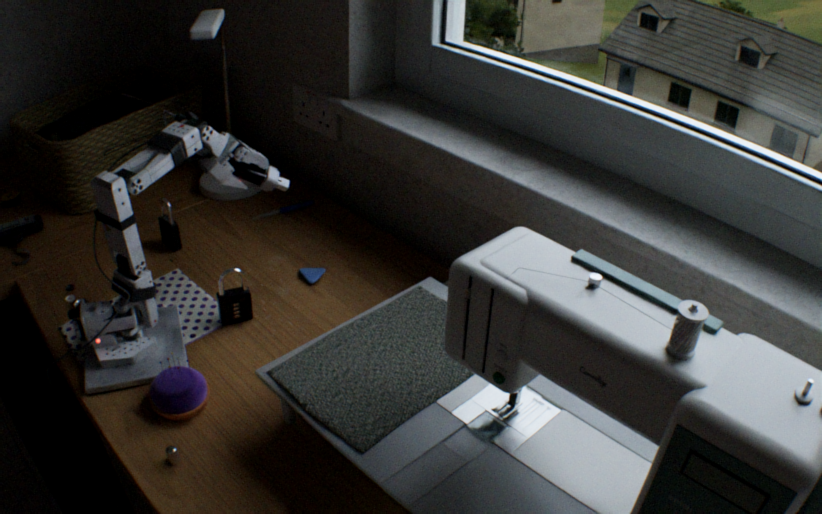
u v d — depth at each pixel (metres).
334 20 1.171
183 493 0.710
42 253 1.105
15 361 1.691
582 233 0.937
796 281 0.780
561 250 0.651
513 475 0.666
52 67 1.472
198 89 1.370
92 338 0.855
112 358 0.852
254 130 1.518
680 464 0.491
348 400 0.746
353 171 1.294
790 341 0.749
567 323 0.565
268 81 1.401
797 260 0.823
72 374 0.855
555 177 0.986
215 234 1.188
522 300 0.590
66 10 1.434
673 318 0.565
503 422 0.732
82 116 1.328
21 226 1.129
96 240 1.152
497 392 0.771
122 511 1.465
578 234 0.943
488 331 0.625
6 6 1.302
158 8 1.631
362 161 1.262
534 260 0.634
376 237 1.203
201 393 0.816
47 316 0.957
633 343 0.536
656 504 0.524
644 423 0.534
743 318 0.791
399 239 1.267
